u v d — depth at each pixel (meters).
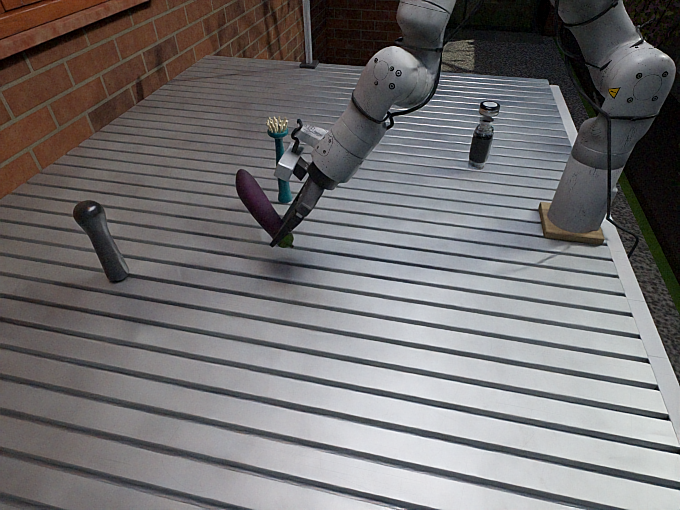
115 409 0.594
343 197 0.978
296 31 2.947
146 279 0.796
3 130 1.054
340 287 0.767
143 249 0.845
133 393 0.612
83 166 1.087
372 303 0.738
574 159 0.787
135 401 0.603
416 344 0.677
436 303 0.740
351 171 0.673
